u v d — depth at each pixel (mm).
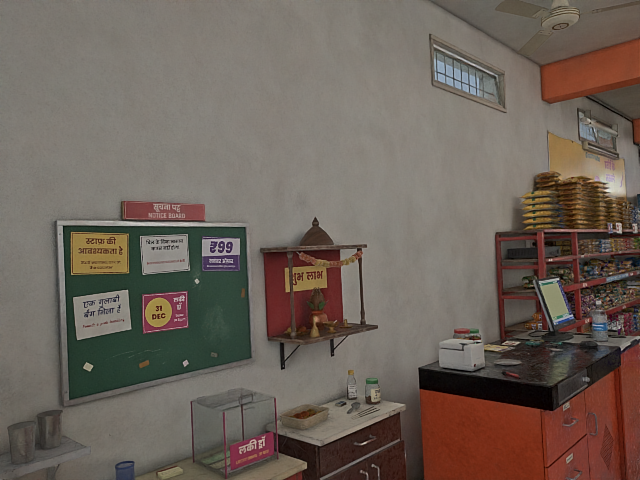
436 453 2810
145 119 2089
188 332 2172
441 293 3665
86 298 1877
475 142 4137
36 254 1777
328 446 2282
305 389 2663
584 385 2714
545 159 5199
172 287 2128
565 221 4540
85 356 1867
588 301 4844
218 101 2351
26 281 1752
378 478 2445
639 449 3423
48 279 1801
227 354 2309
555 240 5299
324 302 2619
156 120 2124
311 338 2379
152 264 2067
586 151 6122
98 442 1900
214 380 2268
